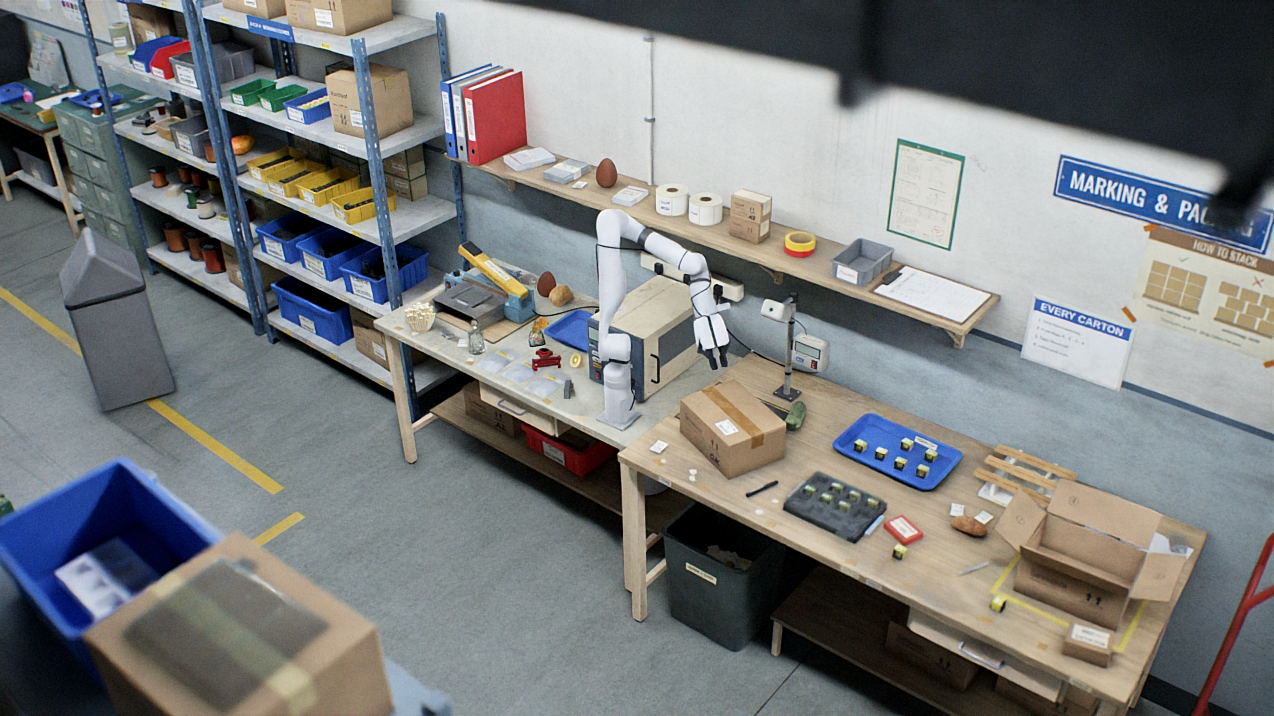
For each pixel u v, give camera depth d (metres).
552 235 4.560
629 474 3.614
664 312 3.893
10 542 1.903
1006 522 2.974
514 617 4.017
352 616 1.624
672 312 3.892
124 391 5.160
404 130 4.553
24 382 5.413
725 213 3.821
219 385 5.360
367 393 5.280
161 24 5.526
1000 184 3.150
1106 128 0.817
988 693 3.416
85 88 7.015
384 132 4.469
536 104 4.274
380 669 1.647
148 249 6.321
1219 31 0.732
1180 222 2.837
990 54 0.852
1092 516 3.008
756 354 4.051
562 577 4.193
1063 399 3.325
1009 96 0.857
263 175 5.086
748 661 3.817
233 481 4.715
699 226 3.737
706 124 3.769
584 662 3.828
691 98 3.760
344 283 5.075
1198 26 0.740
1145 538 2.929
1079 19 0.793
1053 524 3.067
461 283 4.492
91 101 6.284
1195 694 3.462
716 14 1.006
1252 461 2.998
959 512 3.262
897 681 3.473
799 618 3.721
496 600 4.093
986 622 2.893
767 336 4.024
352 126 4.481
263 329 5.762
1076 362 3.231
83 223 7.036
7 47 7.167
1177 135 0.783
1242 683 3.325
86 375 5.459
